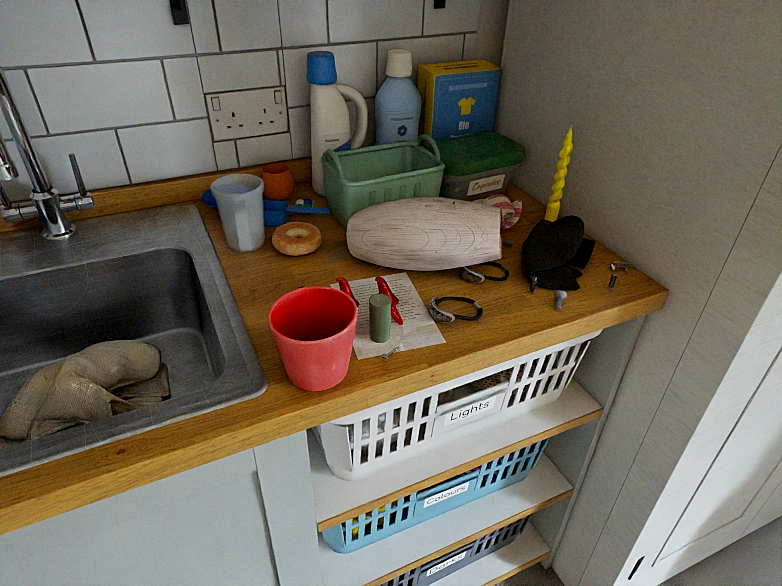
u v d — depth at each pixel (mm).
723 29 701
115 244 938
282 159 1123
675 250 842
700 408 872
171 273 964
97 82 913
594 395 1065
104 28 878
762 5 655
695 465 1000
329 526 864
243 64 993
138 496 649
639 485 1044
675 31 760
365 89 1117
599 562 1223
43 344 933
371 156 1064
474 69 1089
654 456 989
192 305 994
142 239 953
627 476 1068
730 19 691
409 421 871
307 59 969
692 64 748
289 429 665
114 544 688
